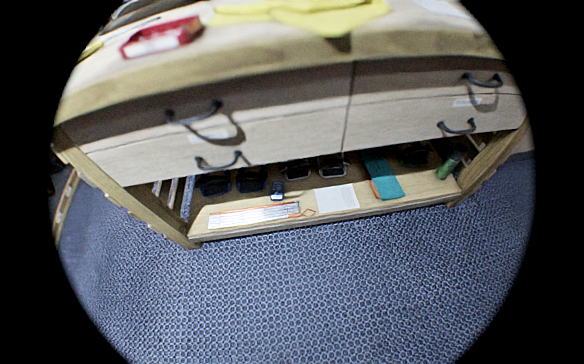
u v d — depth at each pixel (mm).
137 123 412
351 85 419
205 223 932
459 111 500
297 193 983
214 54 296
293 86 400
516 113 521
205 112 419
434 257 911
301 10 332
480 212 1015
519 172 1122
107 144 440
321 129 498
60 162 1477
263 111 437
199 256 1012
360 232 1020
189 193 1227
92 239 1093
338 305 856
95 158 466
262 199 980
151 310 871
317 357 745
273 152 540
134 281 954
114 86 303
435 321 768
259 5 350
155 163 514
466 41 311
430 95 452
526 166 1135
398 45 316
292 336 795
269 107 431
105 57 350
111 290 929
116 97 319
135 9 646
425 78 414
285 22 319
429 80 419
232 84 380
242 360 754
